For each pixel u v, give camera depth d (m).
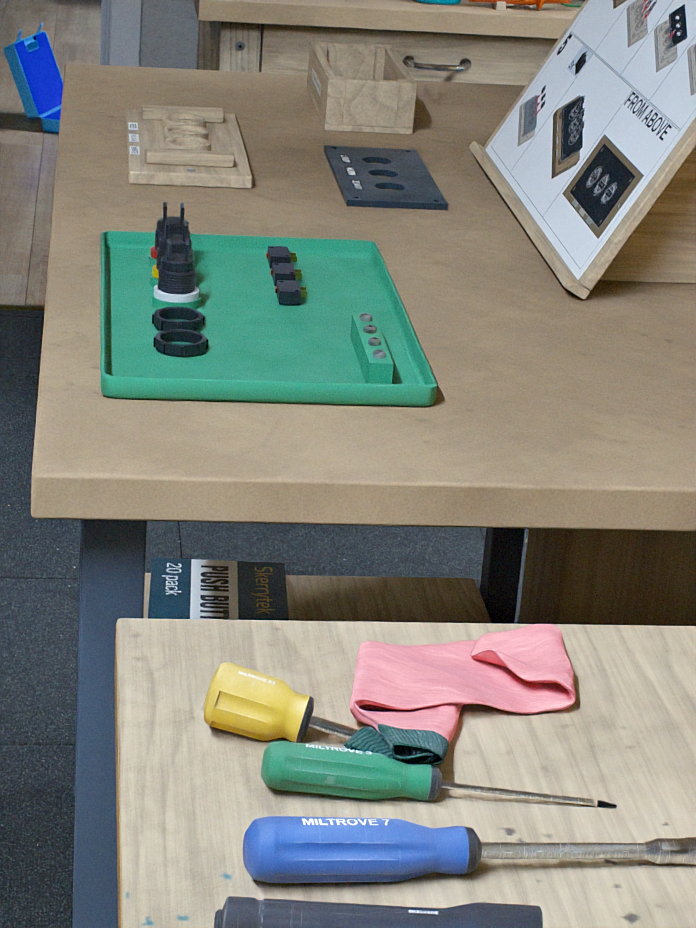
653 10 1.777
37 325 4.238
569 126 1.814
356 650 1.116
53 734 2.709
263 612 2.213
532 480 1.254
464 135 2.106
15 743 2.681
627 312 1.584
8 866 2.418
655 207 1.641
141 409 1.318
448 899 0.903
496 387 1.405
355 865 0.895
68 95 2.149
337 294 1.564
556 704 1.067
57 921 2.324
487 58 3.463
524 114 1.944
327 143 2.031
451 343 1.485
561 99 1.871
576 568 2.386
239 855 0.923
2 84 6.331
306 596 2.487
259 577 2.293
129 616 1.296
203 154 1.858
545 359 1.467
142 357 1.401
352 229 1.747
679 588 1.976
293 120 2.114
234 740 1.018
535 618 2.593
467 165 1.987
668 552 2.016
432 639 1.135
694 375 1.458
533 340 1.505
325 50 2.235
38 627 2.989
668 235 1.651
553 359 1.468
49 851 2.453
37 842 2.469
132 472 1.221
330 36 3.420
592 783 1.003
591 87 1.816
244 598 2.242
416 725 1.017
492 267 1.671
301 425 1.312
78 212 1.736
